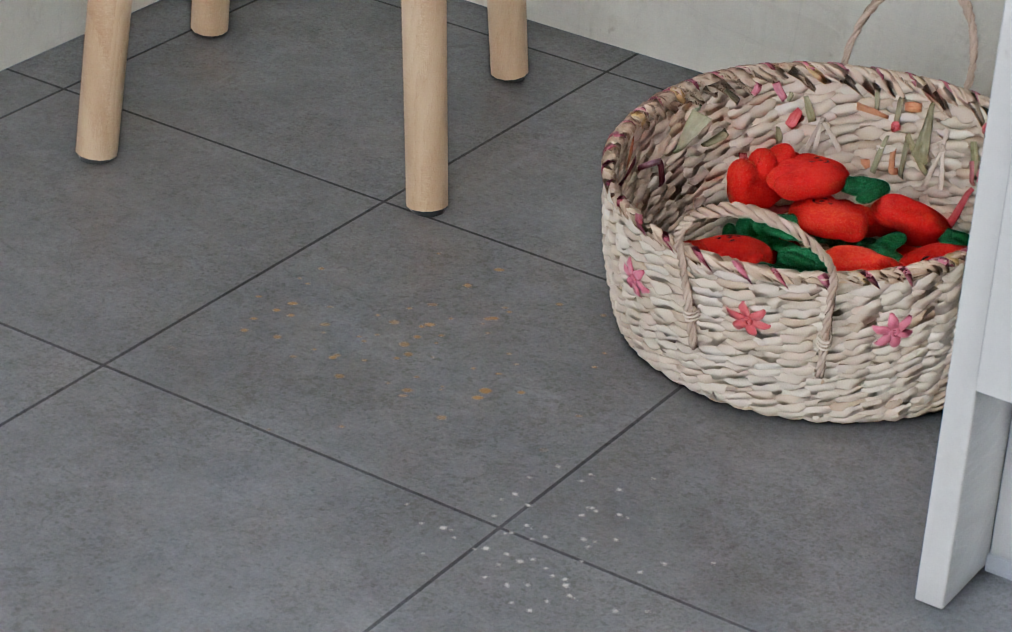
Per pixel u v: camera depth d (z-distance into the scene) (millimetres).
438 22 1904
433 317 1832
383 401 1732
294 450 1674
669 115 1877
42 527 1584
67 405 1705
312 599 1536
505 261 1909
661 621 1537
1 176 1980
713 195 1933
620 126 1808
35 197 1954
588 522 1622
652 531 1618
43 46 2177
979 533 1573
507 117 2120
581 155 2067
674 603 1553
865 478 1684
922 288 1671
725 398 1741
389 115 2111
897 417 1735
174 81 2143
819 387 1711
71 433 1677
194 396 1724
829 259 1614
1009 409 1548
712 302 1690
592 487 1656
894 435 1731
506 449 1689
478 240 1934
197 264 1879
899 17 2097
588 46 2252
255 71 2169
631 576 1575
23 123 2060
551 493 1648
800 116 1928
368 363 1773
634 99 2163
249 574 1554
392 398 1736
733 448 1706
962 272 1683
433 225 1951
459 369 1773
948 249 1839
